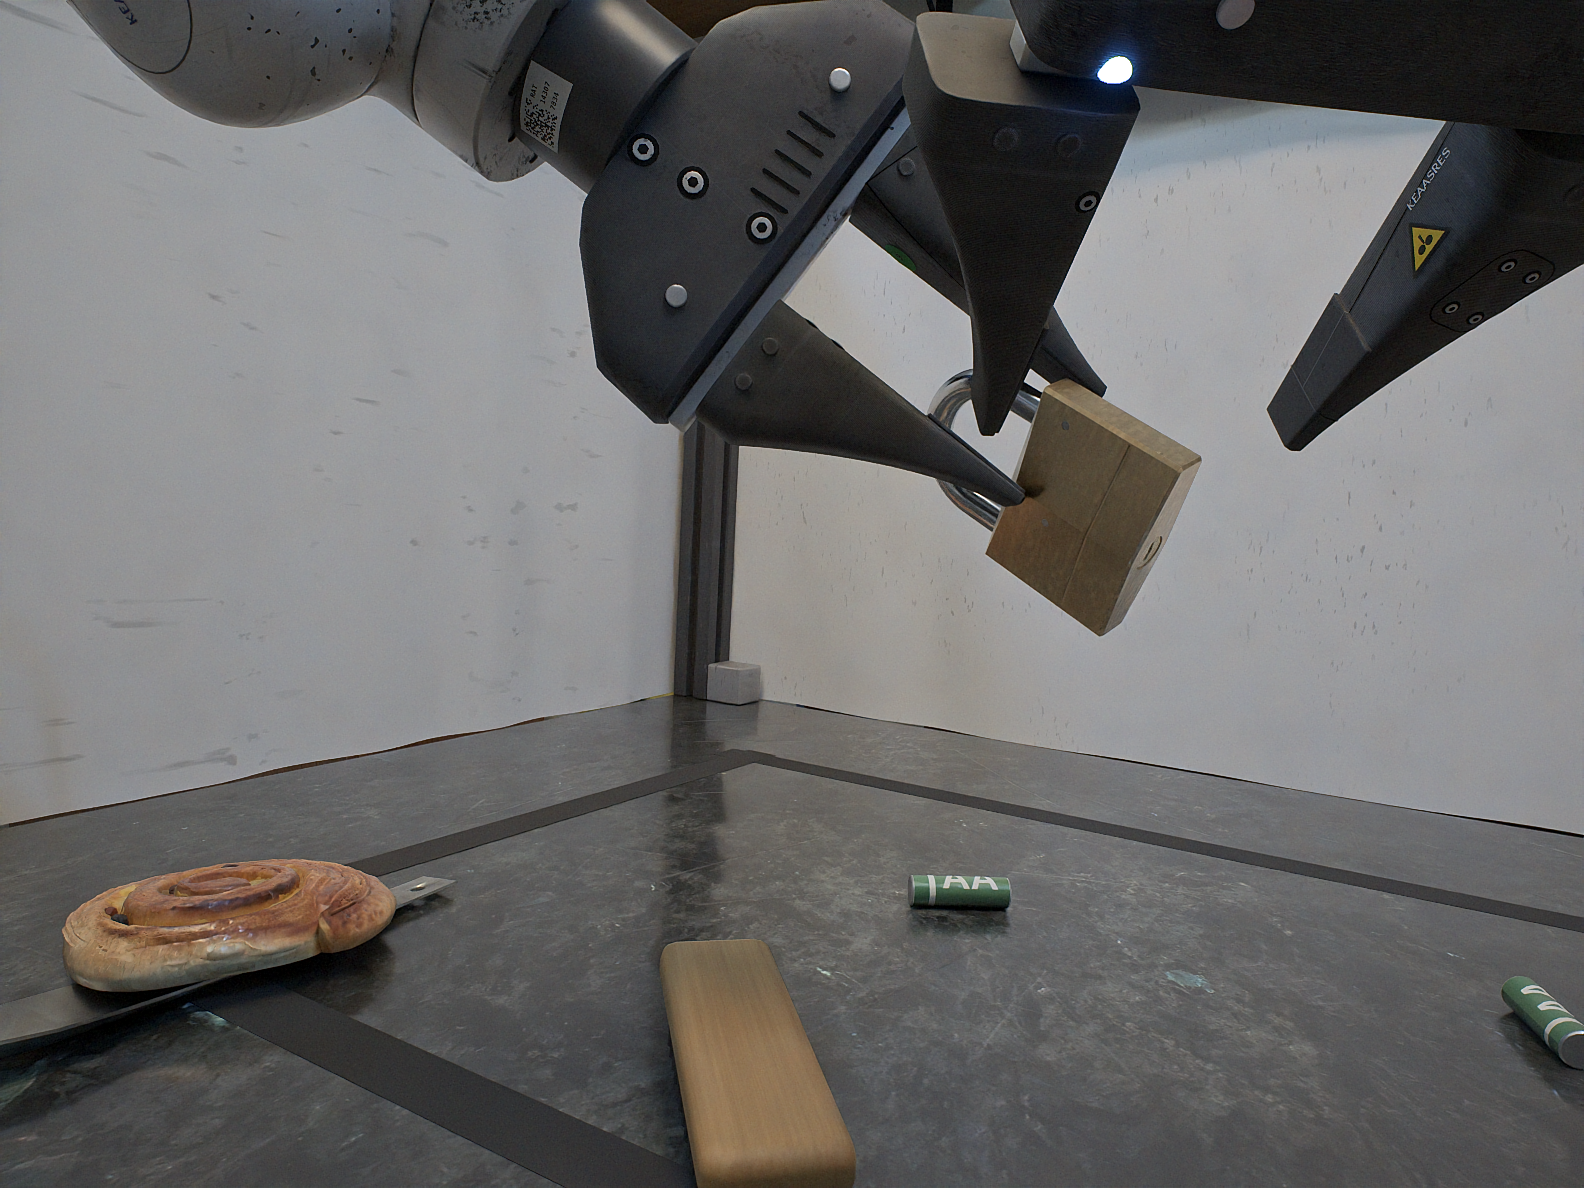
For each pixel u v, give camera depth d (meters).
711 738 0.858
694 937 0.462
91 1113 0.313
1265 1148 0.326
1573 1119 0.352
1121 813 0.697
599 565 0.940
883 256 0.955
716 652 1.043
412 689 0.786
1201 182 0.808
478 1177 0.293
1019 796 0.727
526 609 0.877
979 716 0.920
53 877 0.493
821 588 1.004
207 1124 0.311
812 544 1.009
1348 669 0.766
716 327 0.272
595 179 0.277
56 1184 0.281
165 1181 0.284
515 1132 0.314
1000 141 0.183
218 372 0.639
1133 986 0.436
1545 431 0.707
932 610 0.946
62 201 0.559
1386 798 0.757
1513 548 0.718
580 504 0.915
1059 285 0.214
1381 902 0.552
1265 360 0.788
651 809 0.651
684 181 0.269
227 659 0.658
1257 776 0.804
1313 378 0.258
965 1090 0.350
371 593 0.744
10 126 0.537
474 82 0.255
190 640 0.636
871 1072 0.359
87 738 0.593
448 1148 0.305
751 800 0.683
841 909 0.504
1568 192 0.201
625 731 0.867
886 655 0.968
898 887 0.538
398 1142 0.307
